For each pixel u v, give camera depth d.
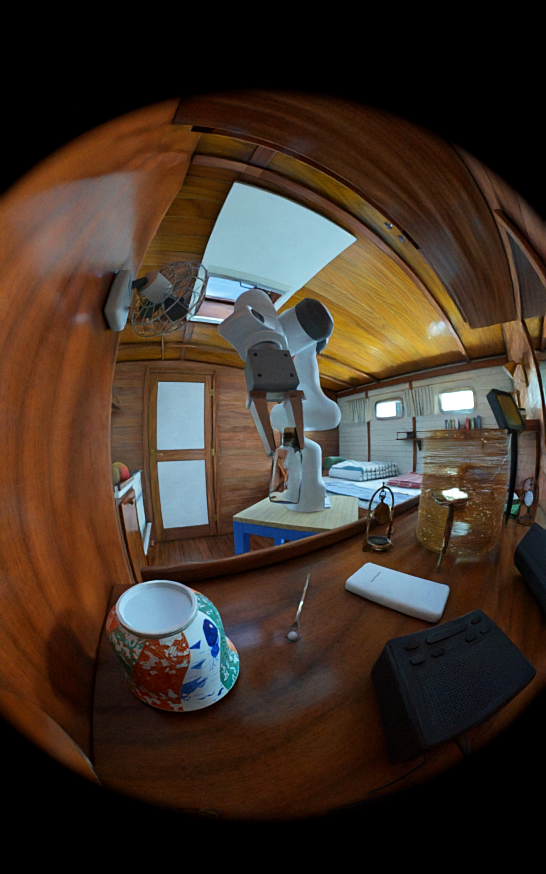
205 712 0.071
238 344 0.317
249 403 0.294
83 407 0.193
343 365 2.072
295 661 0.130
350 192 0.301
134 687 0.070
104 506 0.263
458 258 0.203
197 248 0.685
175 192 0.256
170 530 2.156
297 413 0.289
